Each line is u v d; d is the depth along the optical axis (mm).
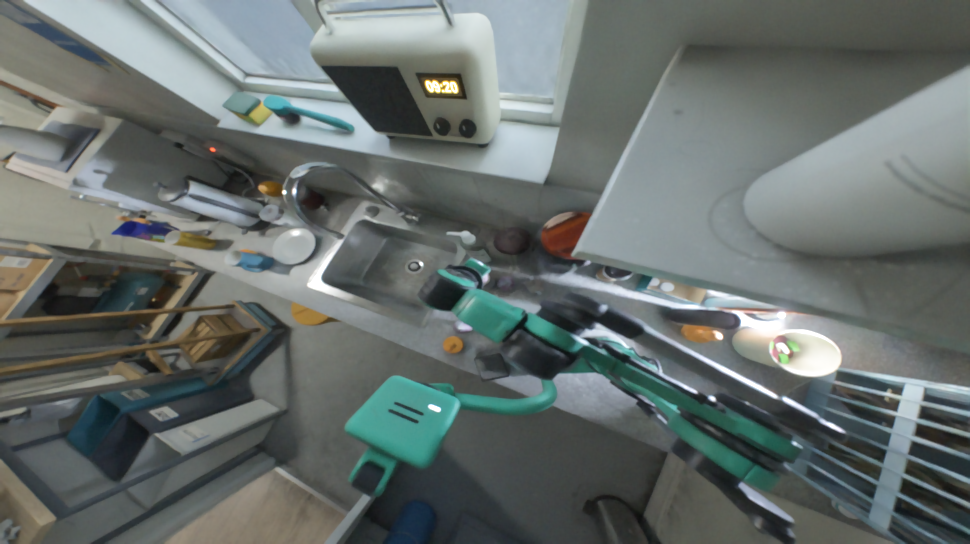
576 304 112
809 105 127
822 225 95
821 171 89
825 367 415
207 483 1302
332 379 1607
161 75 425
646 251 125
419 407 194
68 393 1034
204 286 2014
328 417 1551
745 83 137
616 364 144
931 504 358
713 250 119
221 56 453
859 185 80
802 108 128
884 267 105
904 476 322
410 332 645
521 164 352
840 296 106
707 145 132
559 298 594
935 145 65
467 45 222
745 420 151
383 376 1548
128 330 1963
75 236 1548
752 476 139
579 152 277
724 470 150
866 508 416
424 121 328
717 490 919
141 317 1928
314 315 1296
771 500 766
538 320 141
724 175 127
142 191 742
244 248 827
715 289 125
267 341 1684
